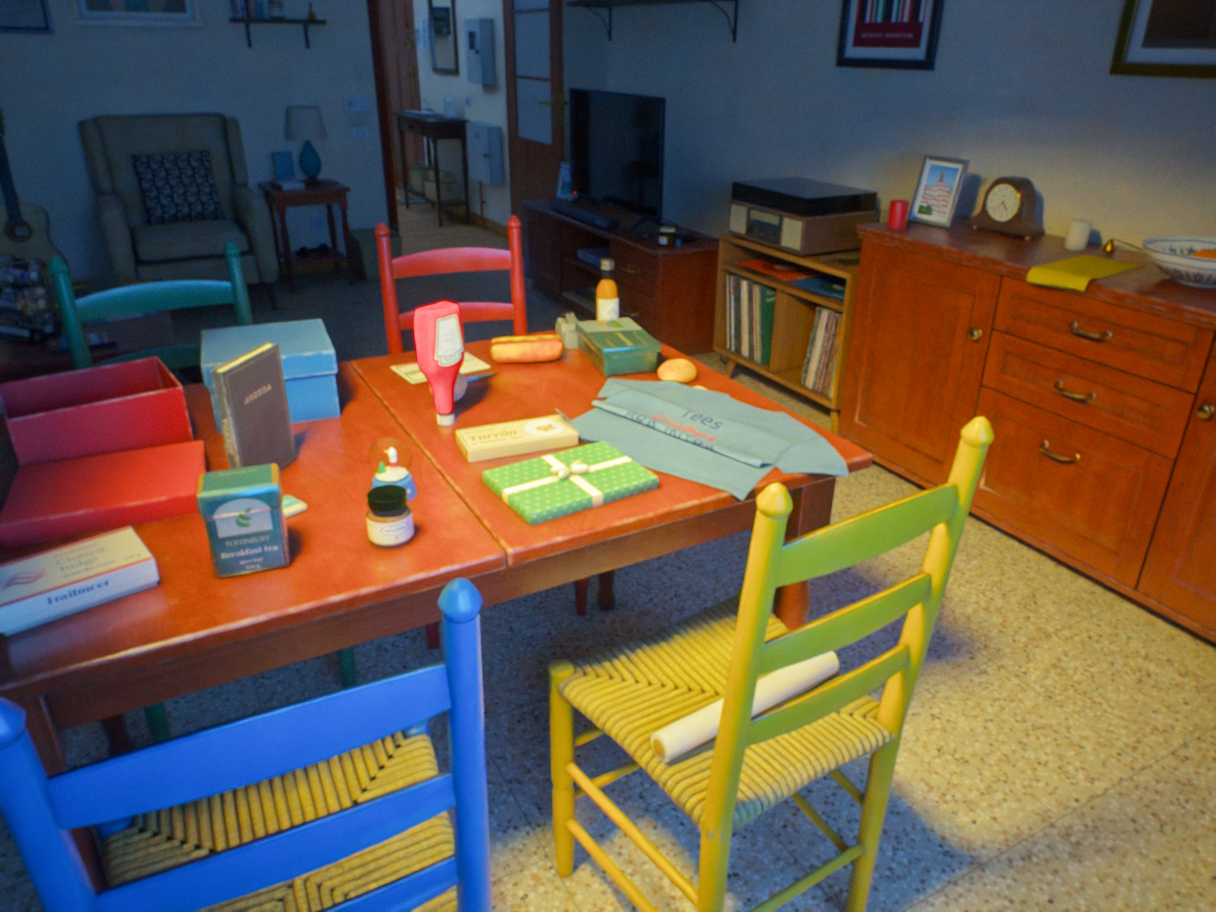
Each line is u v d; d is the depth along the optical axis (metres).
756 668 0.997
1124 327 2.161
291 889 1.043
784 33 3.631
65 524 1.163
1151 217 2.488
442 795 0.829
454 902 1.022
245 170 4.958
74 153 4.797
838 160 3.507
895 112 3.209
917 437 2.822
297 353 1.484
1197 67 2.286
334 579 1.088
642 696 1.349
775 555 0.918
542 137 5.485
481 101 6.600
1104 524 2.306
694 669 1.417
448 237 6.690
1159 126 2.420
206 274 4.577
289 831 0.754
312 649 1.137
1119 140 2.523
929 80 3.052
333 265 5.683
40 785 0.628
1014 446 2.504
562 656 2.154
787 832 1.682
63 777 0.640
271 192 4.920
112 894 0.708
